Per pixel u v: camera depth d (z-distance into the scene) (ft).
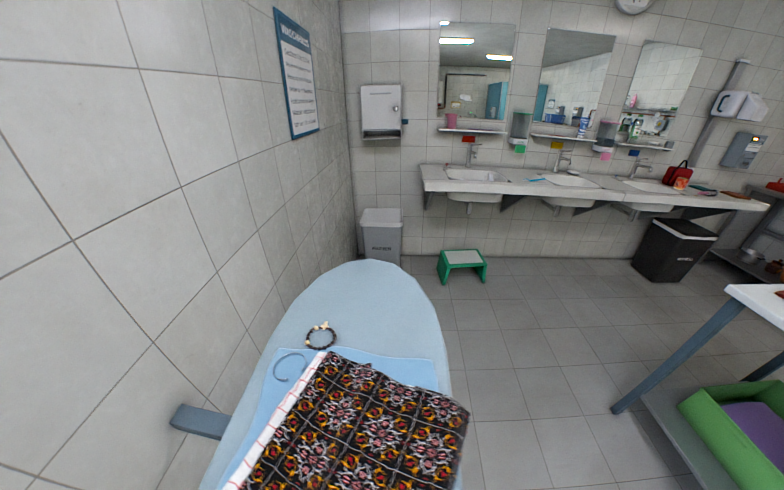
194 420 1.162
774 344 3.773
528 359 4.371
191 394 1.334
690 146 4.906
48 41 0.583
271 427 0.996
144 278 1.072
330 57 4.016
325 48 3.703
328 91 4.068
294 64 2.600
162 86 1.076
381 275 2.103
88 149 0.776
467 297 5.987
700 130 4.660
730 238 6.141
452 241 7.288
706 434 2.202
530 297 5.832
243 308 1.973
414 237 7.322
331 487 0.796
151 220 1.107
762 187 4.899
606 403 3.439
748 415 2.189
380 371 1.343
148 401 1.039
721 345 3.977
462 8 4.128
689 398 2.474
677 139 4.877
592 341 4.533
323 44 3.586
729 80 3.930
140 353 1.026
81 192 0.767
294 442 0.939
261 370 1.344
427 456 0.906
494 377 4.134
